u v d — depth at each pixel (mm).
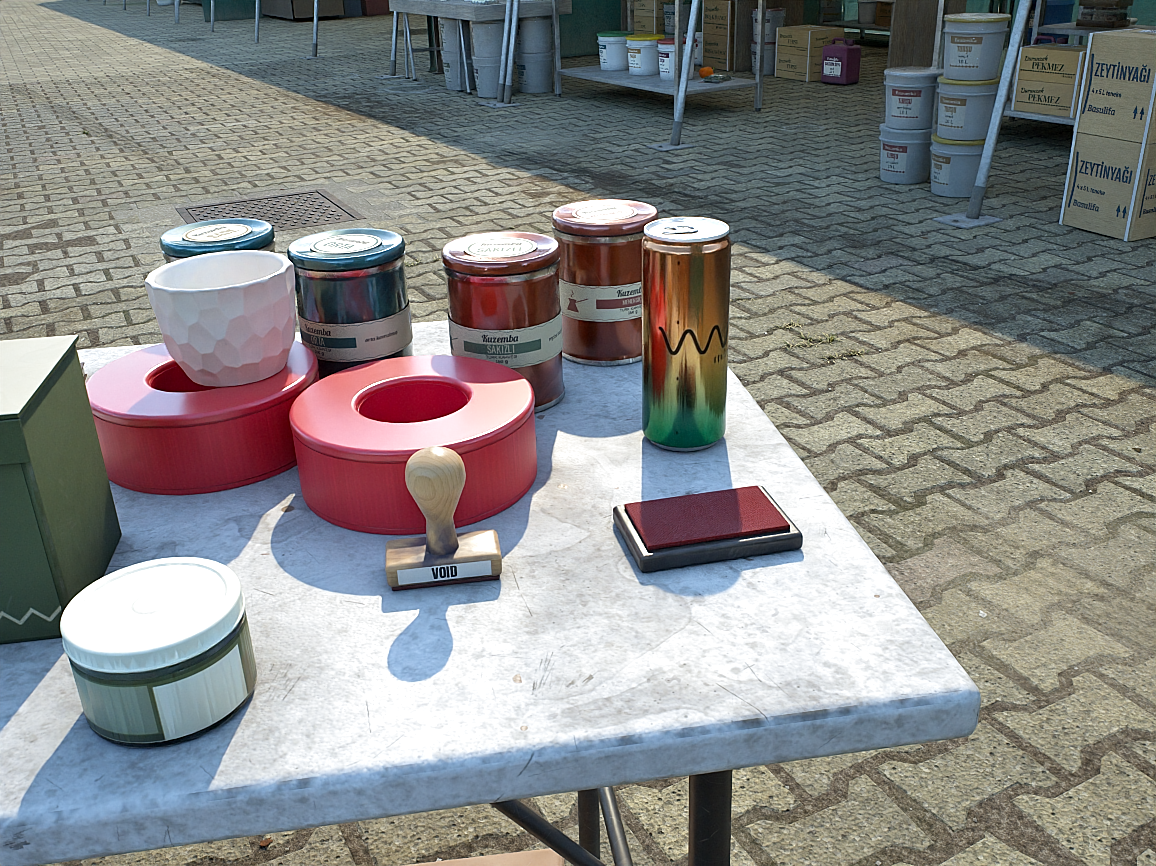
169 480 679
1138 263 3659
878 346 3030
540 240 782
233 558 613
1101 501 2202
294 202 4862
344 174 5397
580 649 526
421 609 561
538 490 675
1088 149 3961
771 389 2776
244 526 645
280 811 453
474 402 665
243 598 496
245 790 449
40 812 440
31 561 526
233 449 680
